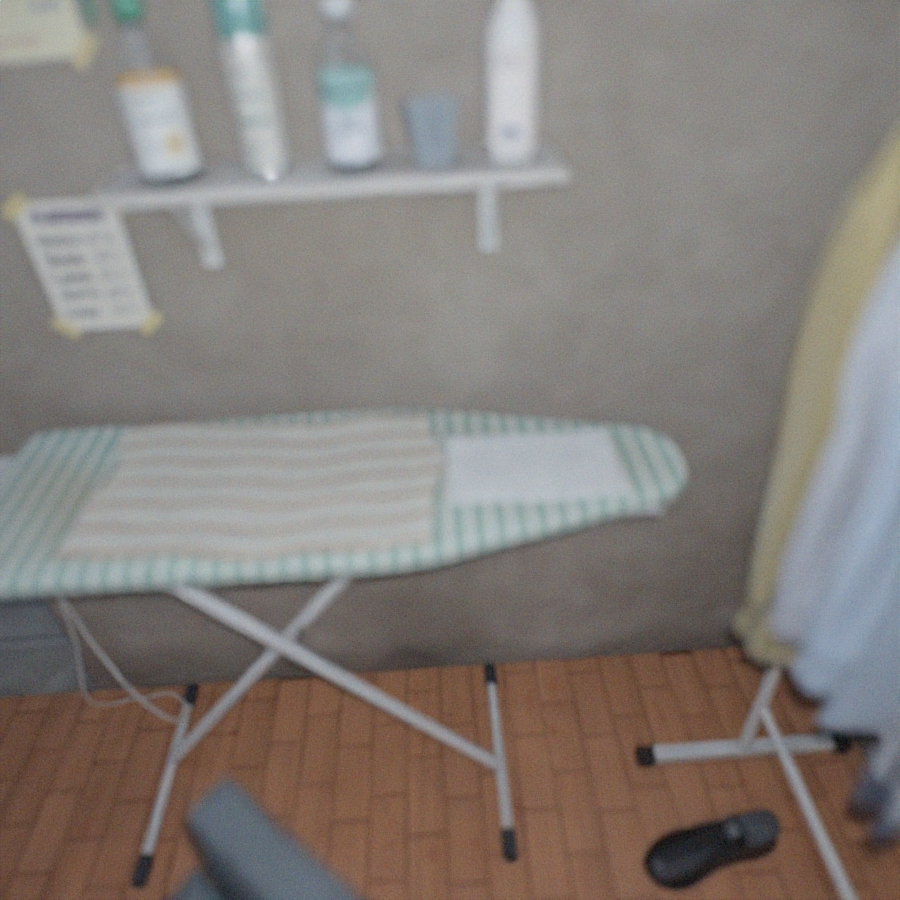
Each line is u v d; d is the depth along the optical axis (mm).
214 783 1567
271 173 930
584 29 932
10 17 890
